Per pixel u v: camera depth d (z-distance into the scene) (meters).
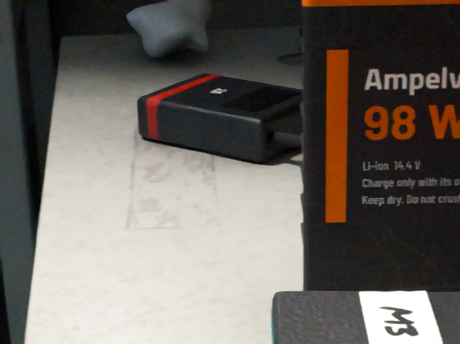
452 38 0.380
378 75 0.385
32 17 1.404
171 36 0.763
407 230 0.407
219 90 0.640
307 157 0.397
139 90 0.728
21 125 0.949
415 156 0.396
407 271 0.413
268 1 1.469
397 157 0.396
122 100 0.709
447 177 0.399
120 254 0.504
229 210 0.547
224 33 0.856
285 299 0.294
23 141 0.954
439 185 0.400
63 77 0.758
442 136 0.393
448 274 0.413
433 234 0.407
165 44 0.770
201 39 0.778
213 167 0.600
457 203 0.403
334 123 0.391
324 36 0.380
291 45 0.821
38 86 1.438
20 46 1.460
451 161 0.397
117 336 0.437
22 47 1.460
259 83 0.651
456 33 0.380
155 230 0.527
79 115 0.684
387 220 0.405
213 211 0.546
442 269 0.413
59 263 0.497
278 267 0.489
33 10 1.401
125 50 0.817
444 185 0.400
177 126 0.622
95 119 0.676
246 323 0.444
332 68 0.384
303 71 0.387
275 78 0.746
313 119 0.391
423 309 0.287
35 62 1.426
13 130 0.949
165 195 0.566
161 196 0.565
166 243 0.514
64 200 0.562
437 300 0.292
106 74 0.762
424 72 0.384
